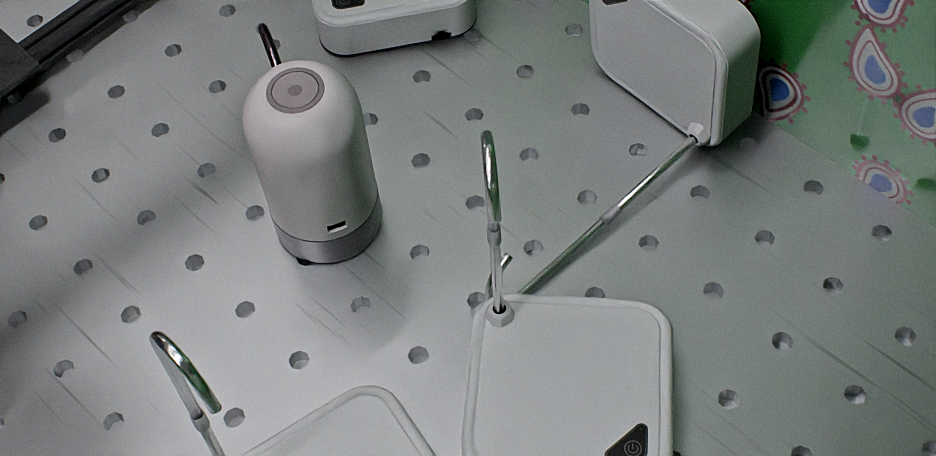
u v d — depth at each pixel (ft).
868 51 2.382
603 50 2.772
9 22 3.064
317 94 2.317
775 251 2.561
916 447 2.307
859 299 2.486
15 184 2.783
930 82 2.314
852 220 2.590
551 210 2.652
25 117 2.890
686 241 2.588
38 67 2.870
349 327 2.525
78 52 3.011
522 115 2.800
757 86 2.701
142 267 2.638
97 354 2.528
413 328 2.514
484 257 2.597
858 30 2.366
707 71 2.483
